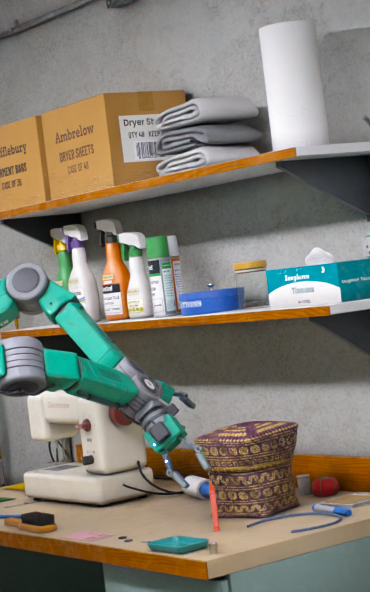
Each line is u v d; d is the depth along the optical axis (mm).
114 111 3666
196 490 3558
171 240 3781
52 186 3914
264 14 3535
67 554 3238
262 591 2887
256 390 3709
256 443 3205
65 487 3758
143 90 3978
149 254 3698
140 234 3835
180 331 3952
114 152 3659
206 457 3273
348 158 3260
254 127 3609
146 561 2981
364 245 2784
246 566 2869
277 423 3296
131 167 3683
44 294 3505
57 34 4304
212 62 3719
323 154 3105
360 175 3277
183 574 2878
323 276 3192
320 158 3214
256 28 3564
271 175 3575
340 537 3008
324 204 3429
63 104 4316
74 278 4021
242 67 3623
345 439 3453
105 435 3654
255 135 3480
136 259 3838
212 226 3789
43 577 3835
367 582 3041
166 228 3956
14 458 4782
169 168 3533
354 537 3029
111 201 3911
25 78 4479
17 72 4514
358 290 3193
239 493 3231
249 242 3671
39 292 3493
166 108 3749
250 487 3220
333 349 3455
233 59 3649
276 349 3628
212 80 3726
